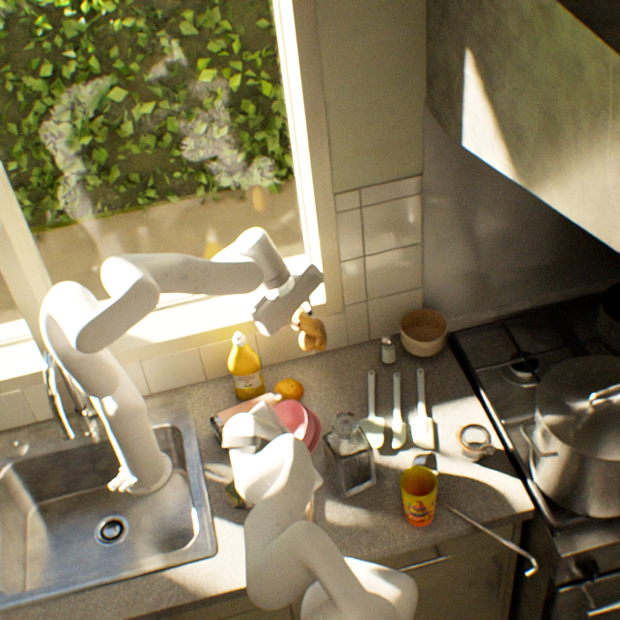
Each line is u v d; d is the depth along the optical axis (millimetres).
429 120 1856
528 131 1328
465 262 2174
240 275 1727
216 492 1975
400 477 1952
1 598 1829
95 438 2130
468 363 2173
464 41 1510
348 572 1188
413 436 2034
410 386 2150
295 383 2153
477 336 2296
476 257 2171
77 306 1591
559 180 1259
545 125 1262
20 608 1810
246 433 1469
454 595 2137
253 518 1312
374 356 2239
